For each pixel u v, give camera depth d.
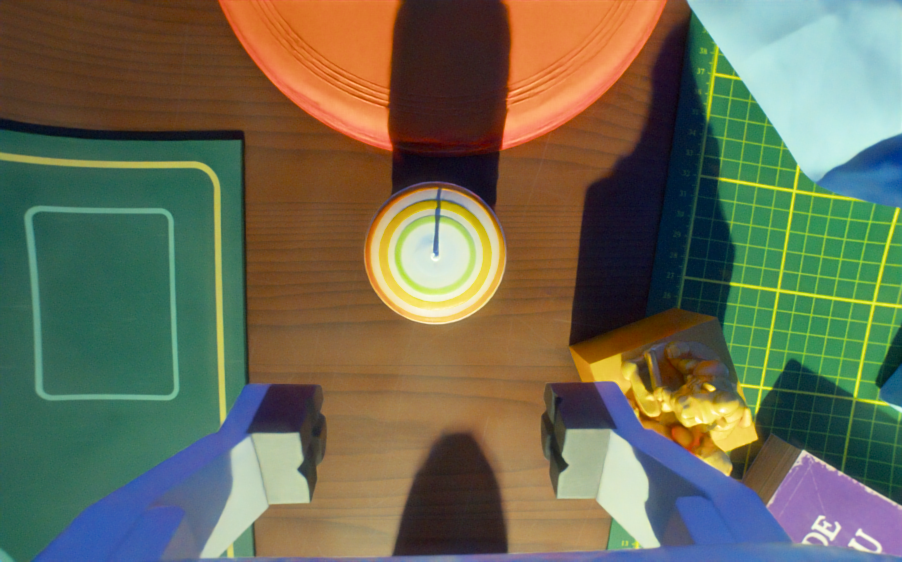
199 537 0.077
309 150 0.231
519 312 0.239
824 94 0.222
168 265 0.231
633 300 0.240
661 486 0.080
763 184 0.235
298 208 0.233
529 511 0.247
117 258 0.230
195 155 0.227
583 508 0.247
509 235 0.236
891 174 0.224
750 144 0.233
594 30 0.212
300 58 0.210
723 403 0.156
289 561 0.053
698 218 0.235
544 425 0.105
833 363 0.242
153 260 0.230
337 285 0.236
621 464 0.087
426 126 0.214
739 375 0.241
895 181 0.220
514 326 0.240
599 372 0.197
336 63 0.211
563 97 0.215
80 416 0.235
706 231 0.236
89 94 0.227
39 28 0.225
